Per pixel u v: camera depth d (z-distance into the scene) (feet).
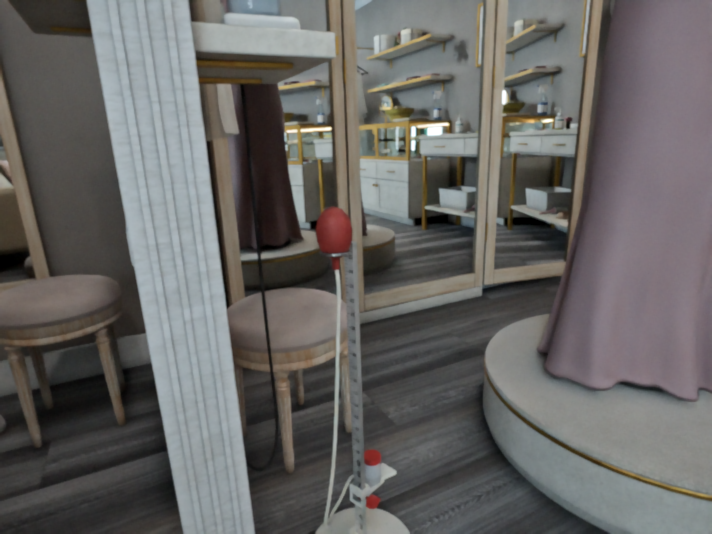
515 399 3.596
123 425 4.483
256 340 3.404
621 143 3.248
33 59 4.546
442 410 4.540
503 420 3.746
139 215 1.452
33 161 4.748
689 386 3.374
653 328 3.417
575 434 3.150
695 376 3.392
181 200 1.499
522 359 4.231
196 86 1.437
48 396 4.757
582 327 3.567
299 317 3.541
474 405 4.604
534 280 8.463
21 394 4.004
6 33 4.404
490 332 6.298
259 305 3.769
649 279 3.338
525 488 3.496
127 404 4.851
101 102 4.895
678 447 2.979
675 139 3.060
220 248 5.861
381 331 6.465
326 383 5.129
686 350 3.341
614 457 2.919
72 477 3.790
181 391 1.657
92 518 3.359
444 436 4.144
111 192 5.145
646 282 3.350
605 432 3.158
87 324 4.042
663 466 2.816
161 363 1.599
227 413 1.762
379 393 4.887
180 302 1.578
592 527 3.126
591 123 8.423
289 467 3.717
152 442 4.208
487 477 3.625
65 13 2.751
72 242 5.089
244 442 4.163
